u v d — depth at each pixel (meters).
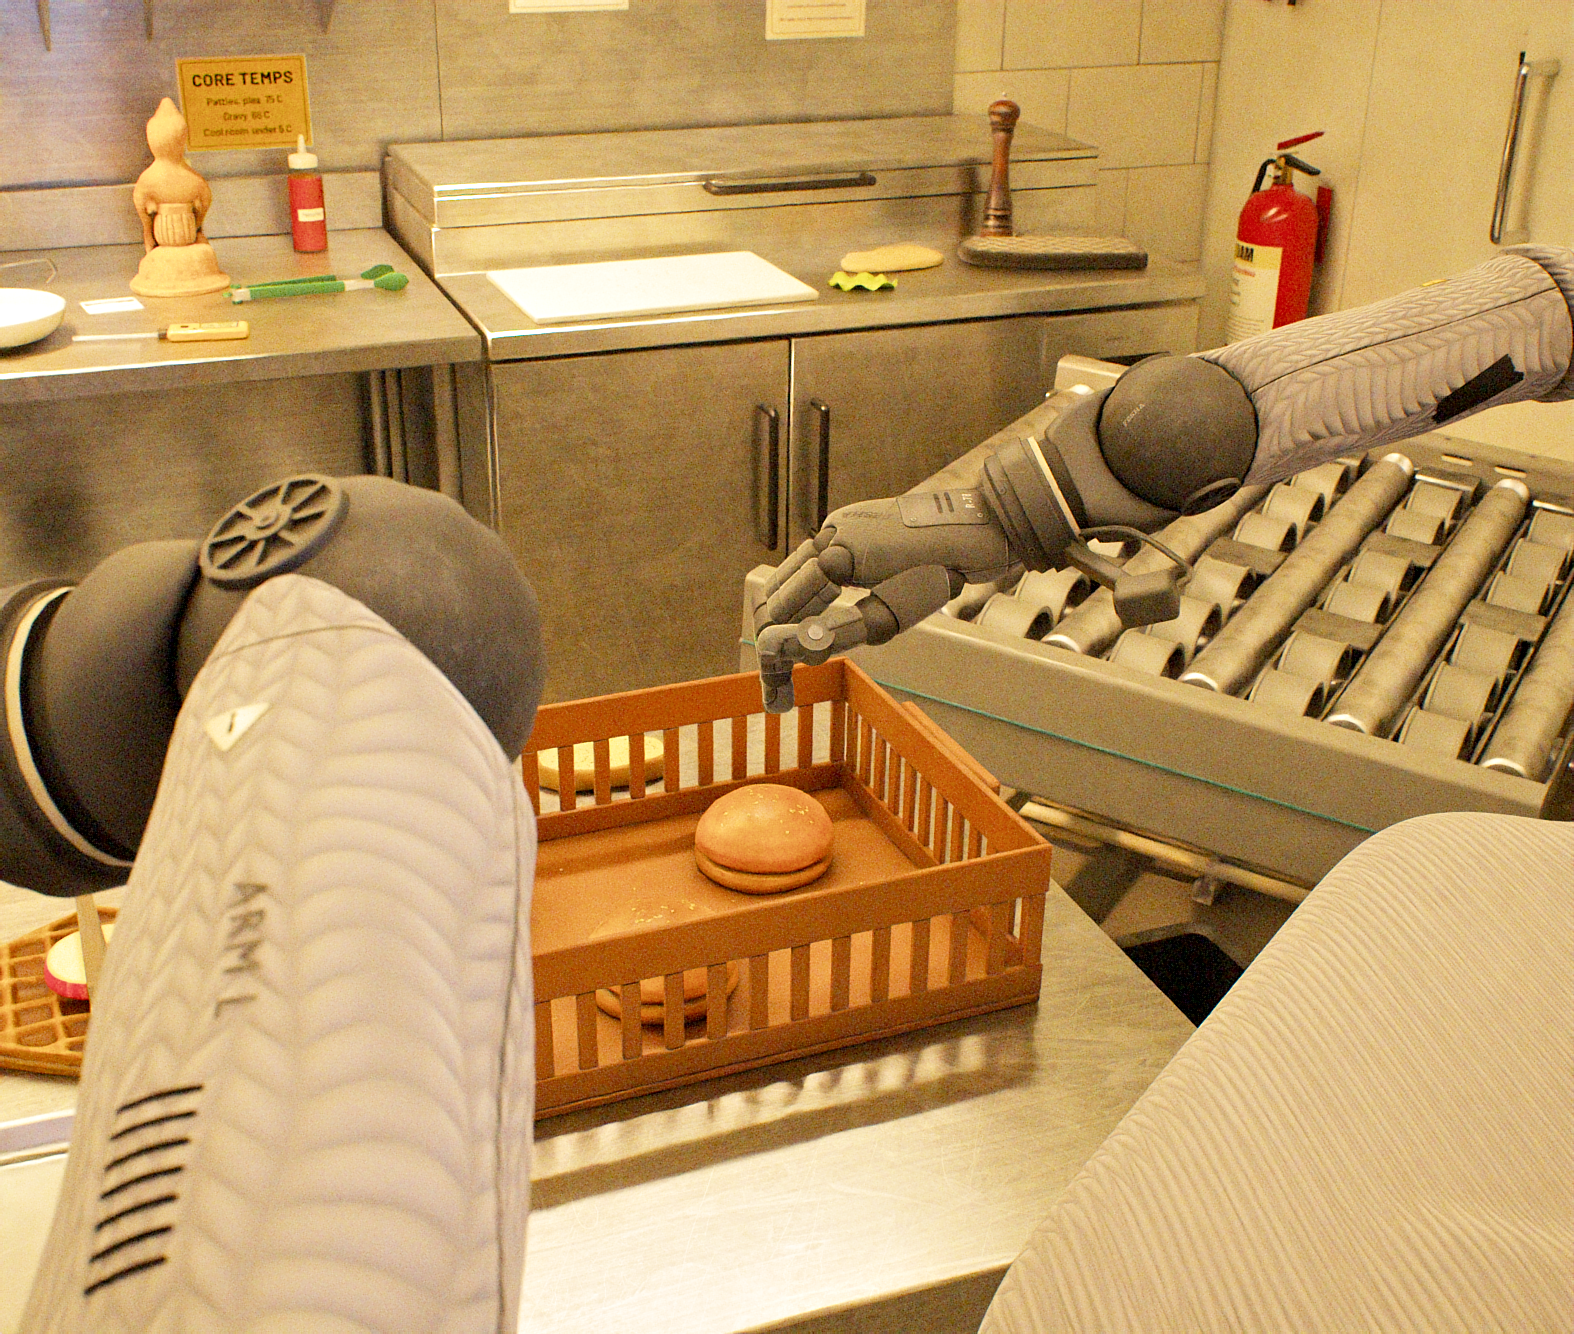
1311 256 3.647
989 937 1.262
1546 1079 0.594
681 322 2.912
